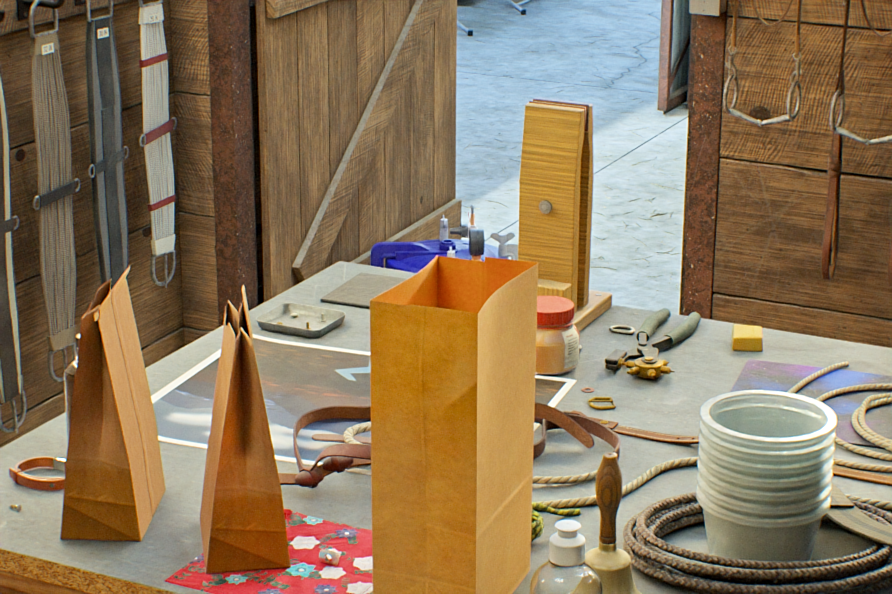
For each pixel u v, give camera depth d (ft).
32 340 13.268
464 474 5.672
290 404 7.611
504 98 26.723
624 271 19.366
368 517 6.639
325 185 15.470
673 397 7.710
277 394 7.712
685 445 7.248
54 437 7.295
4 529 6.537
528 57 29.383
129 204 14.074
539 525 6.400
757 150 12.454
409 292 5.830
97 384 6.384
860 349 8.245
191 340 14.979
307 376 7.903
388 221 16.658
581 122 8.177
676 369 8.008
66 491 6.407
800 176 12.376
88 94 13.042
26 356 13.233
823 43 12.055
